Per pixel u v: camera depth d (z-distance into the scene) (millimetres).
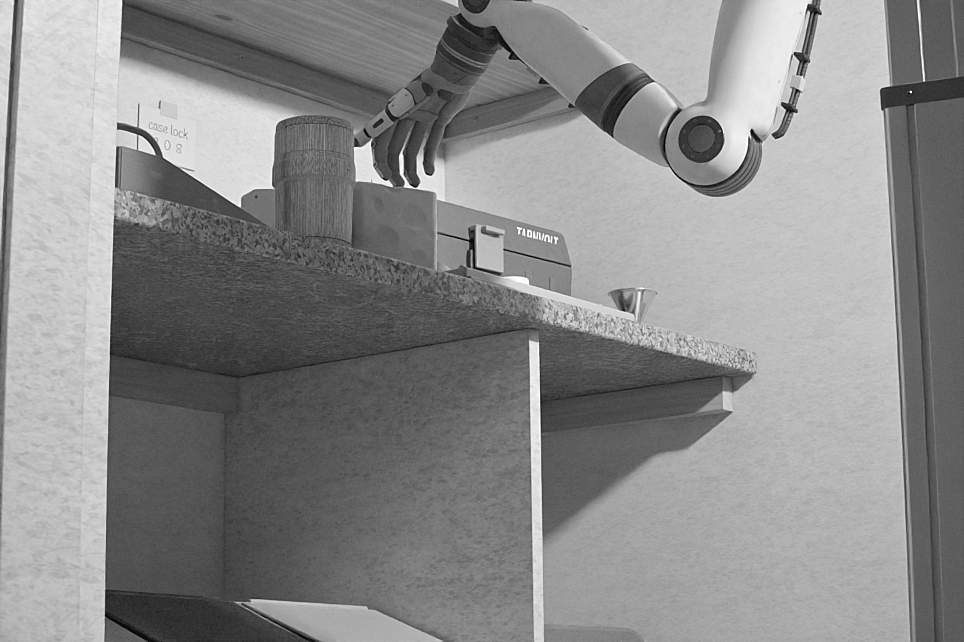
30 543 1379
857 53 2525
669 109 1992
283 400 2465
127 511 2383
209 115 2588
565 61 2048
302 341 2292
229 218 1837
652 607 2600
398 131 2216
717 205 2632
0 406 1381
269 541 2443
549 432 2726
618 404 2655
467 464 2255
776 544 2493
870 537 2408
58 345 1425
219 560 2491
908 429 1554
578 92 2043
